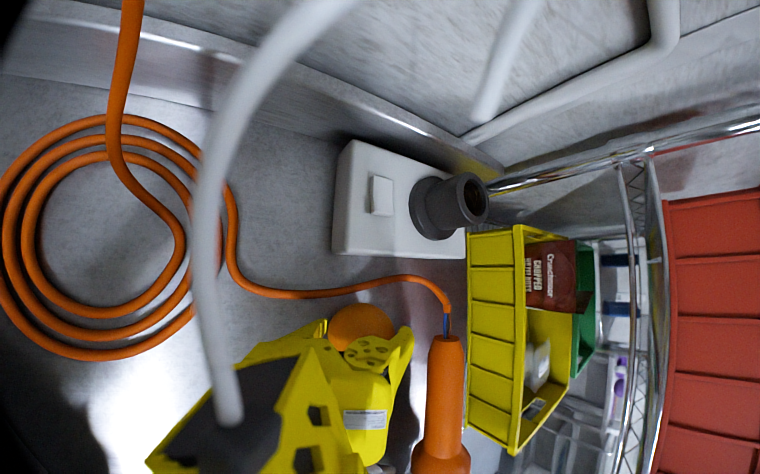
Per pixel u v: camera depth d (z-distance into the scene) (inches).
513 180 10.54
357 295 7.37
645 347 53.35
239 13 3.72
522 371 12.22
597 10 3.29
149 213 4.25
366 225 6.29
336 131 6.63
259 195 5.90
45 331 2.53
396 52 5.16
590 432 60.42
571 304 12.54
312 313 6.44
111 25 2.28
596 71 4.56
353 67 5.65
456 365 6.80
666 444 5.68
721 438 4.08
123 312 3.55
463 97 6.74
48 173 2.81
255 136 5.93
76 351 2.80
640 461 6.04
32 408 1.98
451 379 6.68
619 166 6.95
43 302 2.60
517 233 13.52
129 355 3.48
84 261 3.28
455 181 6.17
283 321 5.93
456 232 8.56
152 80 3.72
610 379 49.50
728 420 4.15
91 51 2.50
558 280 13.45
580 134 7.94
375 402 2.82
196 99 4.64
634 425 49.93
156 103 4.36
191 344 4.50
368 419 2.80
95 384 3.02
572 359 20.48
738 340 4.62
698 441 4.75
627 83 4.89
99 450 2.67
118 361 3.44
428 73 5.84
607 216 21.27
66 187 3.08
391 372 3.96
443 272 9.89
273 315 5.79
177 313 4.42
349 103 5.38
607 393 49.21
